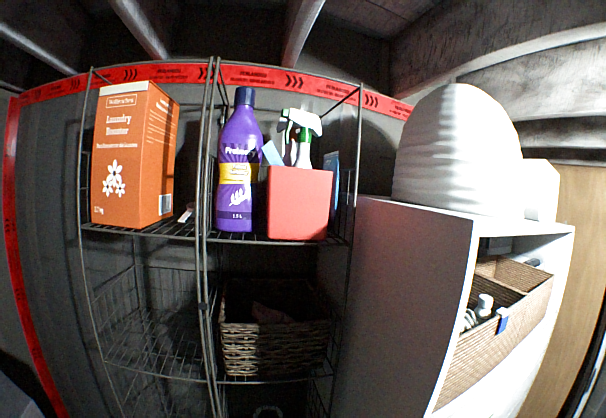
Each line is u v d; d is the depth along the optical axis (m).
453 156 0.351
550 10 0.179
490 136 0.322
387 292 0.383
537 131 0.784
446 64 0.531
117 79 0.529
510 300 0.406
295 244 0.451
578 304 0.663
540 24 0.217
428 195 0.389
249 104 0.463
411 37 0.672
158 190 0.465
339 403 0.526
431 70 0.595
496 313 0.311
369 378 0.405
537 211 0.388
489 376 0.323
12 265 0.351
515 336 0.358
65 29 0.318
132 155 0.364
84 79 0.476
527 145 0.862
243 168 0.463
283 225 0.454
